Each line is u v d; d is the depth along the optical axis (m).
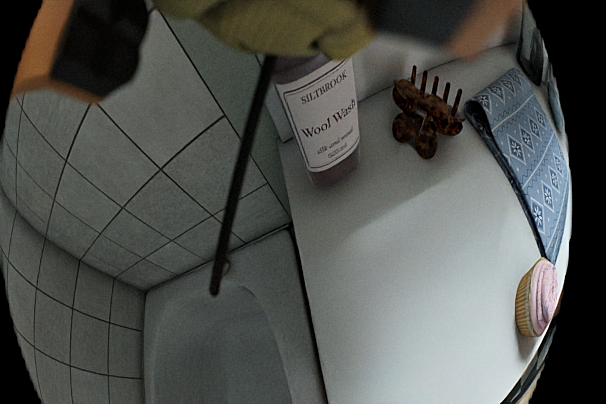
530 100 0.113
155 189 0.321
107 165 0.249
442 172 0.173
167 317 0.584
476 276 0.122
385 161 0.208
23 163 0.134
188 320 0.659
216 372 0.759
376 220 0.188
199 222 0.423
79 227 0.318
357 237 0.190
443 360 0.113
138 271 0.529
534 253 0.085
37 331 0.168
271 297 0.452
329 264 0.192
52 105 0.134
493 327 0.096
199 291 0.552
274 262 0.484
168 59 0.186
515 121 0.127
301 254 0.209
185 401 0.566
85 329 0.359
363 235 0.189
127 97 0.195
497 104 0.136
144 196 0.324
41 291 0.231
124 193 0.303
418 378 0.118
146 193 0.321
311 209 0.225
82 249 0.378
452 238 0.146
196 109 0.244
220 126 0.273
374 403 0.125
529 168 0.104
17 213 0.169
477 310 0.112
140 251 0.451
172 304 0.579
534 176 0.097
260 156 0.329
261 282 0.477
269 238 0.517
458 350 0.109
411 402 0.112
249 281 0.492
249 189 0.386
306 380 0.348
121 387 0.402
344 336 0.160
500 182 0.133
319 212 0.219
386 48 0.201
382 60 0.213
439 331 0.124
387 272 0.165
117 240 0.393
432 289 0.141
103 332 0.422
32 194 0.189
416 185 0.182
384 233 0.180
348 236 0.195
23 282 0.157
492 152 0.147
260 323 0.797
